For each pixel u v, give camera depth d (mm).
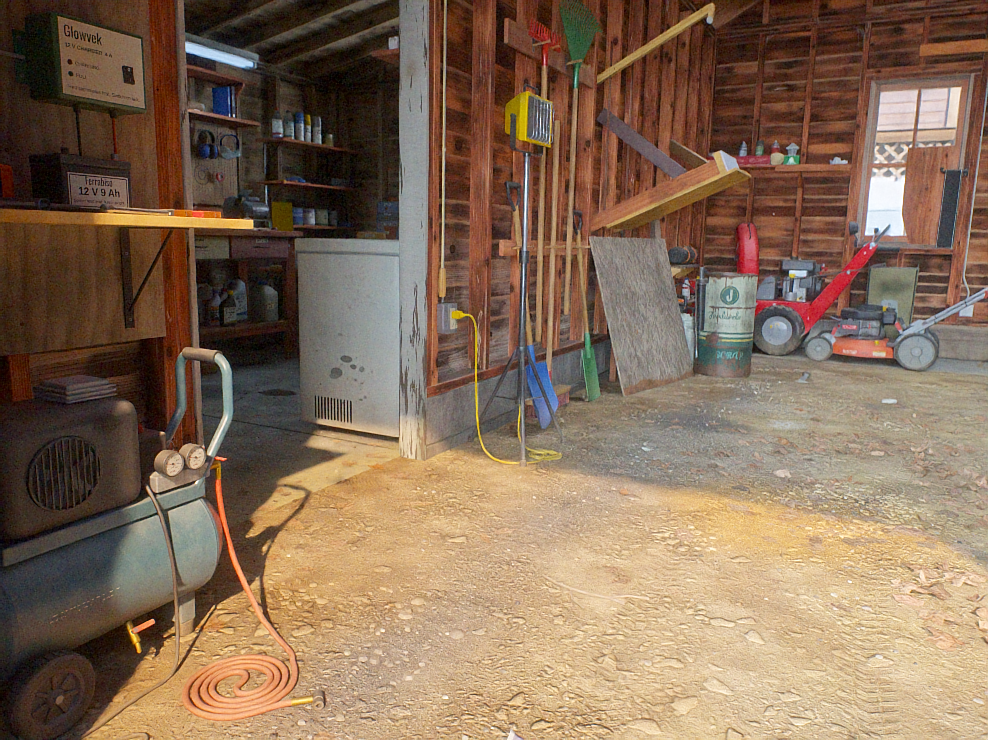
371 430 3208
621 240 4572
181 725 1339
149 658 1541
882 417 3901
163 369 1853
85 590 1346
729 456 3064
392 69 6201
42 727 1268
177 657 1501
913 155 5991
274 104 5772
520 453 3089
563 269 4279
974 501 2628
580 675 1521
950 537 2293
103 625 1403
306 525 2273
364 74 6277
